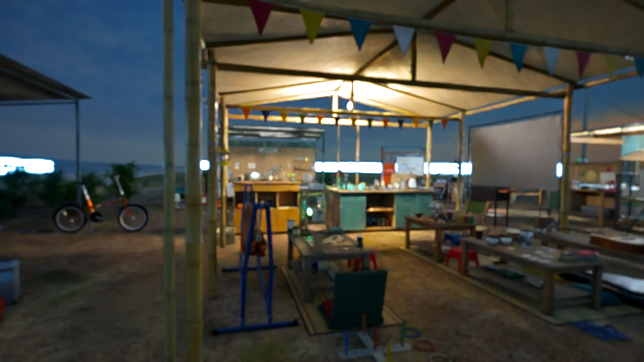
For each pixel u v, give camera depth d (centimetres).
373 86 597.4
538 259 303.3
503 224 779.6
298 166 1196.7
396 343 239.0
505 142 530.4
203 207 1046.7
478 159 589.9
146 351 224.9
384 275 255.2
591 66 373.7
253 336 246.6
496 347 235.1
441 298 324.1
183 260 446.5
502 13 313.1
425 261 455.2
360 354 221.0
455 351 229.3
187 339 181.5
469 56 409.4
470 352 228.3
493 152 555.2
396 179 731.2
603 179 797.6
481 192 773.1
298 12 199.9
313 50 384.6
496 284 364.4
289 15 276.4
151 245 530.0
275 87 528.1
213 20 262.7
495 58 400.1
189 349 181.2
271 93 574.8
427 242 520.7
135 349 227.2
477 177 592.3
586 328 259.2
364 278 251.3
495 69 429.5
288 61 414.0
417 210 676.7
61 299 311.1
